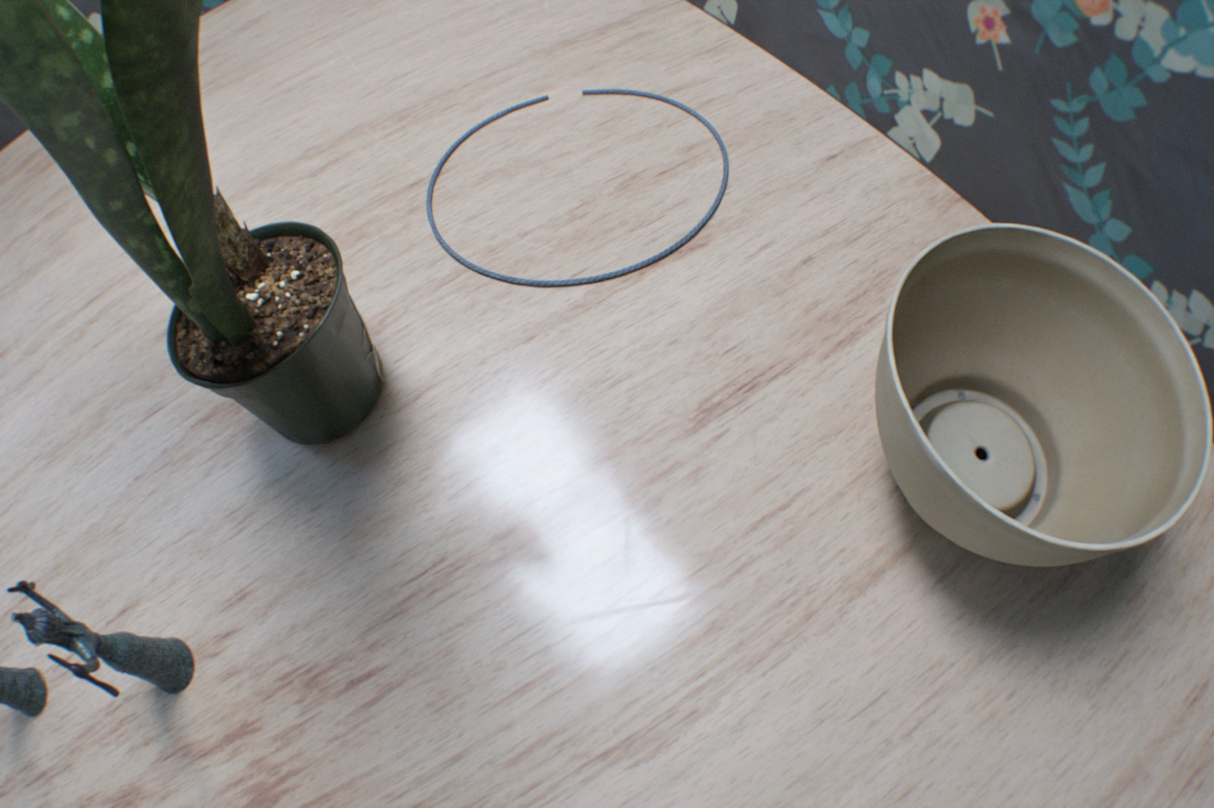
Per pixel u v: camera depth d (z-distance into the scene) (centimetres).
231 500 36.9
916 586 32.1
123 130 25.9
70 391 42.0
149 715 31.1
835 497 34.6
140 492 37.6
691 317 40.4
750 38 53.3
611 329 40.4
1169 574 30.7
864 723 29.3
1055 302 31.3
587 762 29.5
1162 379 27.0
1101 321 29.9
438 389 39.3
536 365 39.6
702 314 40.4
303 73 57.3
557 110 50.5
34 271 49.1
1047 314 32.0
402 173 48.5
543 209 45.4
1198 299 30.6
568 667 31.7
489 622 32.9
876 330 39.1
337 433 37.4
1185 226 29.2
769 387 37.9
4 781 28.8
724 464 35.9
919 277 29.3
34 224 52.5
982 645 30.4
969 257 30.3
